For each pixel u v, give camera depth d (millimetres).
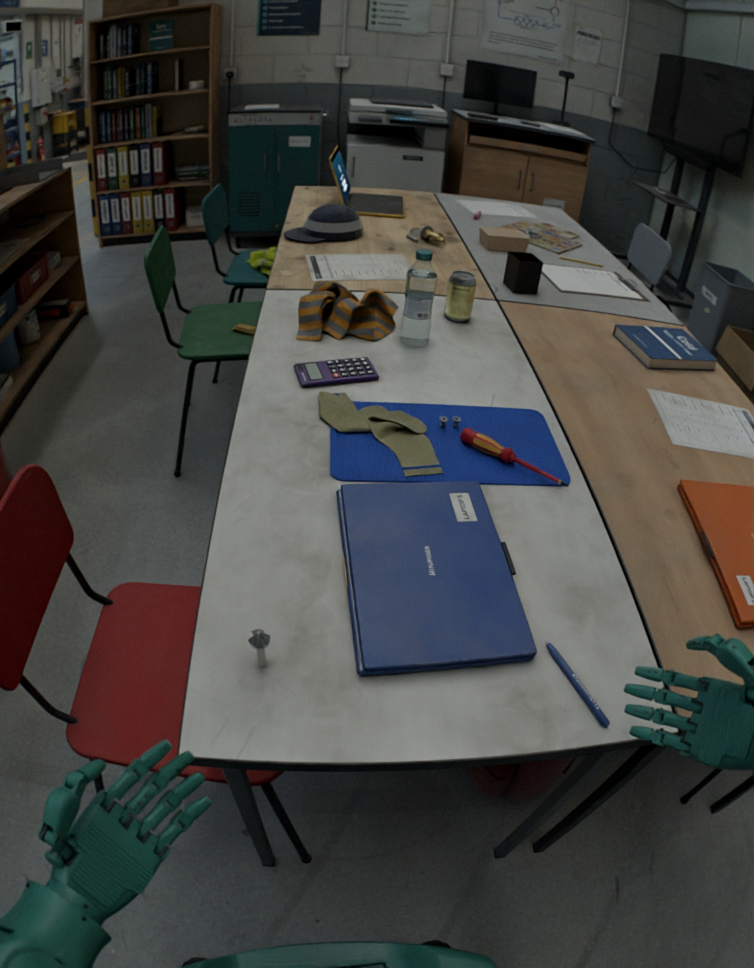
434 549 822
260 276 2239
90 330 2814
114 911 353
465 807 1244
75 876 346
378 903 1062
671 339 1395
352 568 790
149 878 391
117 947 910
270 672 688
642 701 672
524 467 995
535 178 3354
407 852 1157
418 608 746
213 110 3246
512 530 888
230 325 1913
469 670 706
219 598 763
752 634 748
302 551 834
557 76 3282
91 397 2359
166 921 980
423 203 2236
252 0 2872
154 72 3062
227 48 3113
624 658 722
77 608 1581
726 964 860
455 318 1382
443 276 1616
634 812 1216
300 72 3286
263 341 1268
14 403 2251
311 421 1058
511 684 692
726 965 858
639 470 1019
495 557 817
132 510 1888
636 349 1351
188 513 1896
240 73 3256
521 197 3449
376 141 3311
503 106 3473
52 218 2444
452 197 2363
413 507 881
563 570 833
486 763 627
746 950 876
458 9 2965
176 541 1803
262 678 681
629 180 3810
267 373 1170
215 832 1160
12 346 2304
